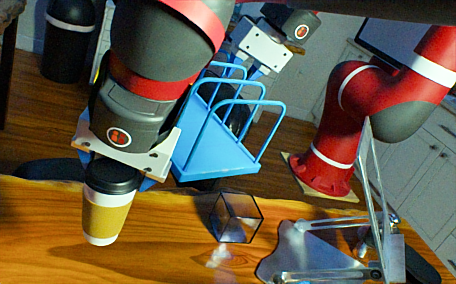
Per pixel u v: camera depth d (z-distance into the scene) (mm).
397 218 867
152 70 314
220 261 748
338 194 1113
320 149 1108
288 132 3473
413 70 806
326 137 1092
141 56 307
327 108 1073
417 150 2591
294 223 948
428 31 787
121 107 324
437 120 2486
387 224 789
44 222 674
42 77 2686
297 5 413
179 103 369
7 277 565
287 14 601
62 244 648
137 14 290
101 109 331
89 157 453
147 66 312
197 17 281
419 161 2559
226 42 2715
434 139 2479
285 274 732
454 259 2202
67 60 2624
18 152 1942
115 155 422
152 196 839
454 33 740
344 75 950
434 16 374
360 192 2970
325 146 1096
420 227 2455
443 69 763
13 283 560
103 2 2888
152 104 341
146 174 448
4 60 1848
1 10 1426
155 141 367
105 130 342
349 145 1073
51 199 725
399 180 2681
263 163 2796
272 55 669
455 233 2227
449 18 372
